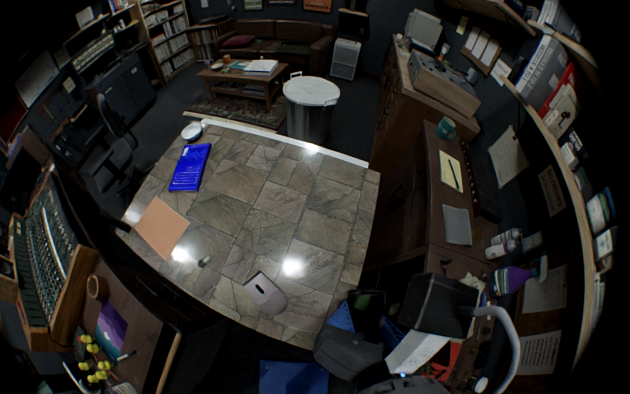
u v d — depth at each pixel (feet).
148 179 1.939
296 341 1.248
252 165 2.052
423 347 0.299
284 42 6.508
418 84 2.599
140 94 5.857
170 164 2.050
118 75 4.269
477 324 1.108
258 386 2.578
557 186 0.645
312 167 2.059
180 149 2.169
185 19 6.576
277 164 2.066
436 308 0.311
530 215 1.094
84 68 3.120
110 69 4.041
